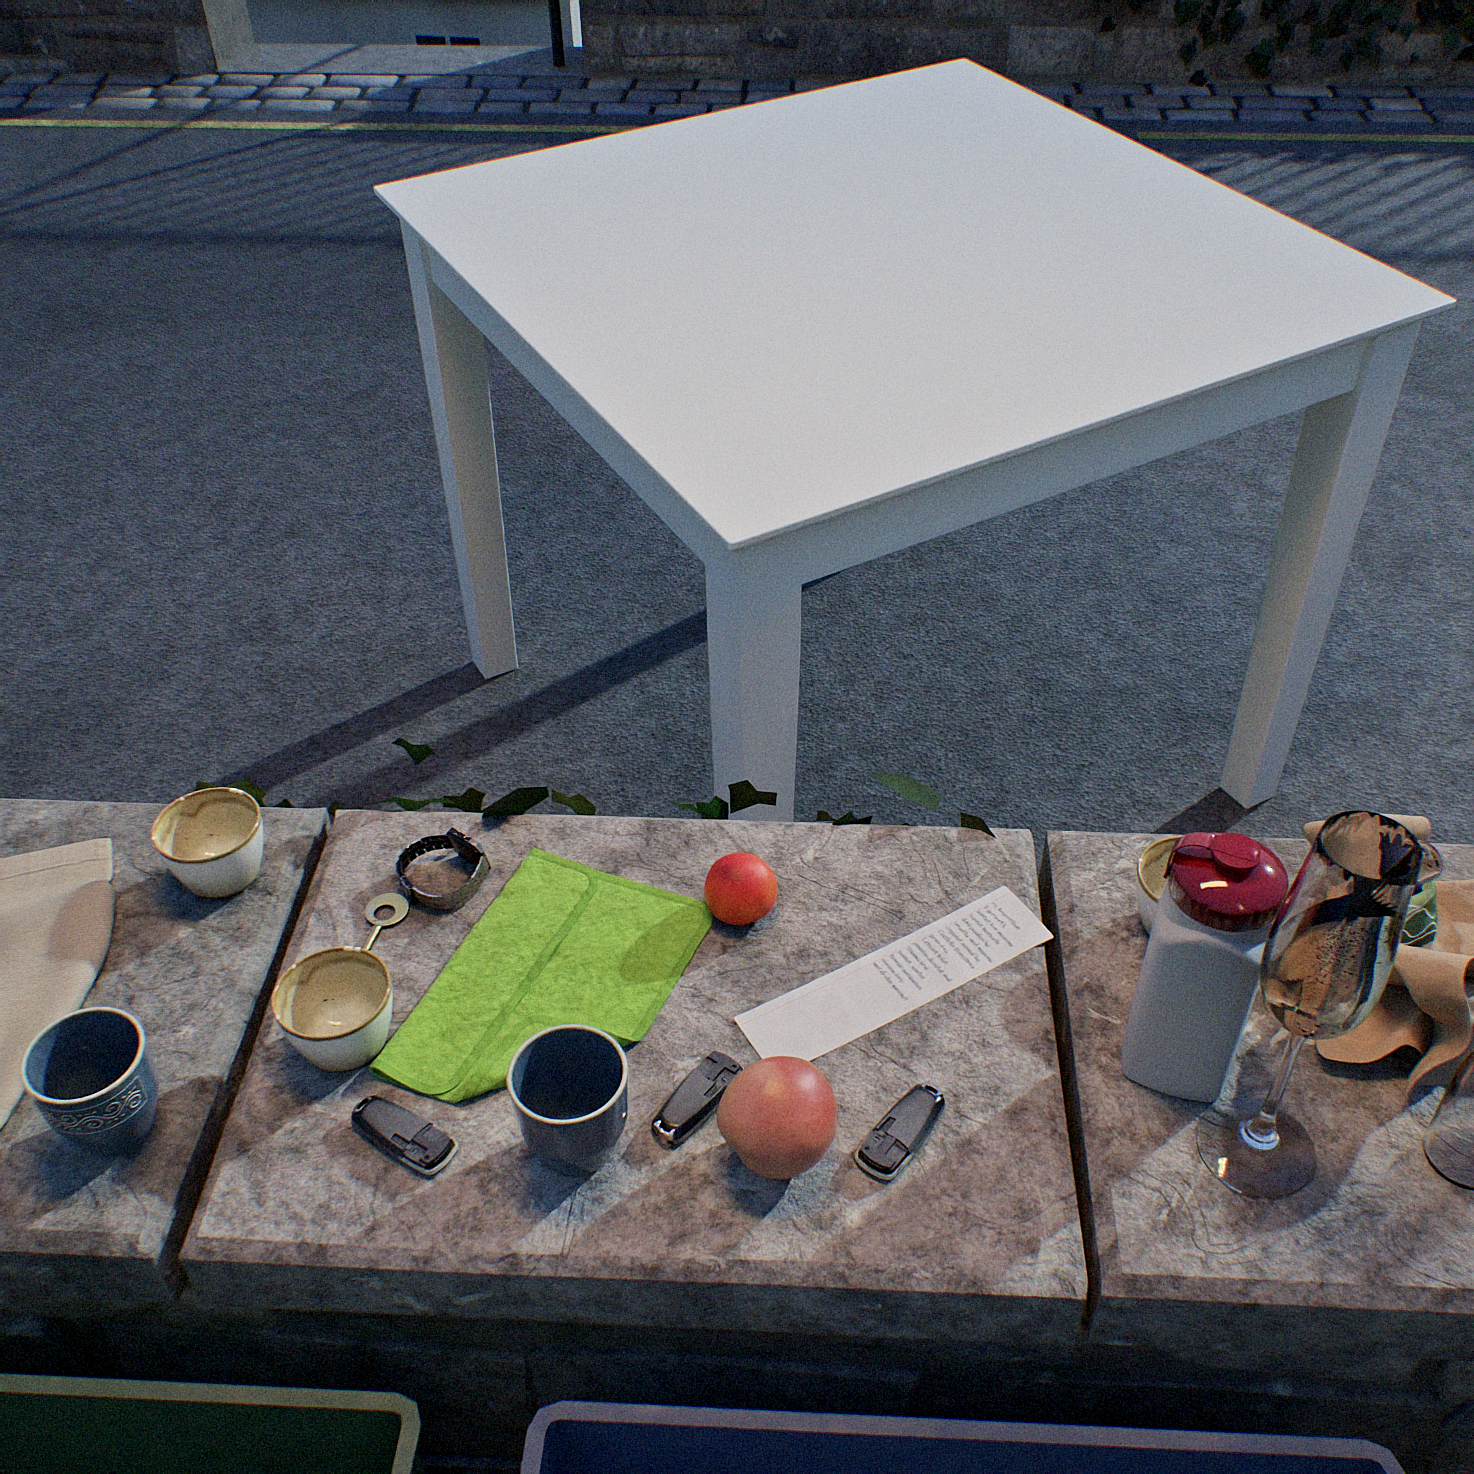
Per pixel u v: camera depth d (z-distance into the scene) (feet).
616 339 6.475
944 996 3.764
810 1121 3.235
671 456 5.785
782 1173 3.257
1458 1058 3.568
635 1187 3.374
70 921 3.870
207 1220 3.325
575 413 6.614
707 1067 3.558
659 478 5.714
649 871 4.075
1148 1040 3.450
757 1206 3.335
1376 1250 3.244
